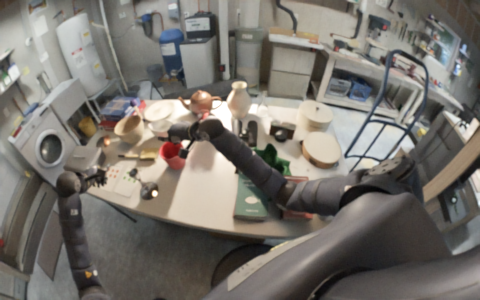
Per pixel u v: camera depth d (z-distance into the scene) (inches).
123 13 70.97
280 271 3.96
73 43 45.33
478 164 12.09
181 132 20.20
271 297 2.99
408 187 6.09
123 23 77.51
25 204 30.92
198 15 73.38
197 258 41.80
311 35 70.64
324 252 3.70
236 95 32.48
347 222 5.90
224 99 75.30
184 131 20.13
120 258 38.14
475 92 50.83
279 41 67.50
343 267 3.25
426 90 19.92
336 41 68.06
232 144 17.71
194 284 36.57
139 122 32.50
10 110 24.65
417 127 36.79
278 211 23.37
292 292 3.00
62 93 46.42
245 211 21.07
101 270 33.68
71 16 44.12
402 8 47.00
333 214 12.12
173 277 37.24
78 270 8.10
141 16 71.97
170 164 25.83
